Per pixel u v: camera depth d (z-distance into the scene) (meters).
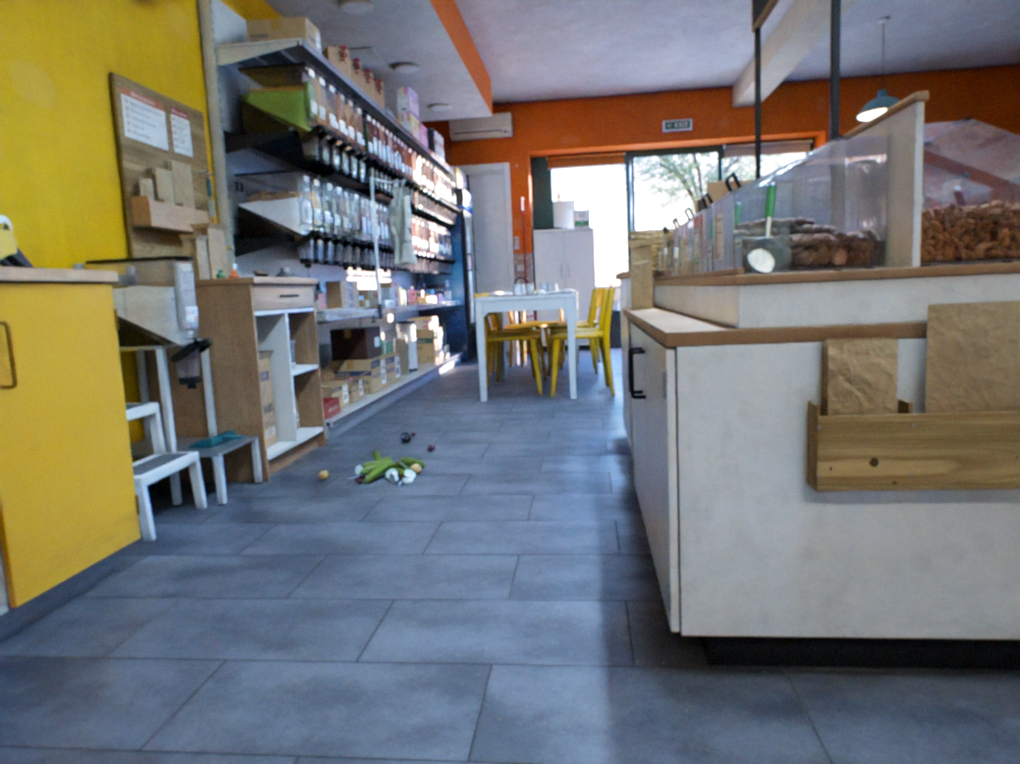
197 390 2.969
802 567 1.307
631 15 5.744
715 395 1.284
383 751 1.181
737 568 1.320
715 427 1.291
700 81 7.726
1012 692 1.265
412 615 1.678
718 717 1.232
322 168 4.571
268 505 2.638
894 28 6.332
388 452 3.440
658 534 1.549
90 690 1.412
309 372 3.597
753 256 1.324
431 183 6.343
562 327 6.159
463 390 5.504
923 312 1.233
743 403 1.280
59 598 1.819
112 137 2.857
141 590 1.900
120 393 1.981
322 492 2.782
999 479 1.198
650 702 1.285
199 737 1.243
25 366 1.650
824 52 6.920
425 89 6.294
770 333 1.259
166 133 3.183
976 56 7.277
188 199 3.289
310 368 3.487
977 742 1.136
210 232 3.049
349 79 4.188
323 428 3.627
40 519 1.680
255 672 1.452
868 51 6.952
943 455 1.203
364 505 2.583
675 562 1.336
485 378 4.833
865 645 1.361
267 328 3.241
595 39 6.264
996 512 1.255
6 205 2.321
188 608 1.773
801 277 1.243
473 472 2.984
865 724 1.194
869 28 6.303
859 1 5.669
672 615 1.350
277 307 3.128
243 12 4.014
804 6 5.359
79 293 1.833
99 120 2.783
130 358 2.925
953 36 6.622
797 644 1.375
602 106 8.149
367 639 1.570
